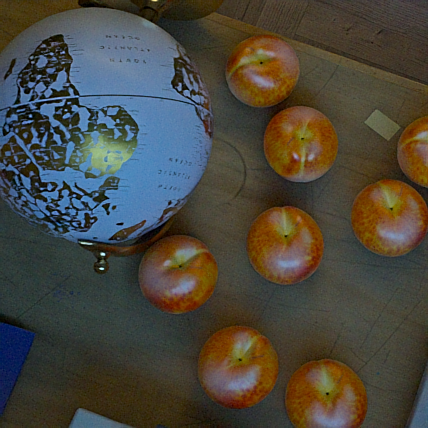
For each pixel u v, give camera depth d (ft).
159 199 2.982
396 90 3.611
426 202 3.461
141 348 3.257
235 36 3.674
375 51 4.285
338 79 3.621
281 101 3.498
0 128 2.916
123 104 2.847
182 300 3.148
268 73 3.403
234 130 3.540
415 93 3.609
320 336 3.285
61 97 2.836
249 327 3.133
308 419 3.017
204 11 3.587
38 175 2.886
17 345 3.197
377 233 3.235
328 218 3.432
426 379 3.072
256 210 3.435
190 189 3.083
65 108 2.832
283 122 3.344
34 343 3.254
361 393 3.049
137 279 3.338
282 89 3.434
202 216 3.423
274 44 3.444
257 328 3.290
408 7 4.366
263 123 3.552
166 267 3.161
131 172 2.884
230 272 3.355
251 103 3.469
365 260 3.382
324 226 3.421
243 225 3.415
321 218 3.431
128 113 2.849
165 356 3.249
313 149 3.302
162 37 3.025
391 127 3.555
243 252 3.381
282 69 3.419
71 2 3.707
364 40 4.303
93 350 3.251
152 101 2.882
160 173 2.929
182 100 2.951
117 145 2.848
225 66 3.629
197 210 3.430
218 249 3.382
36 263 3.349
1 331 3.212
